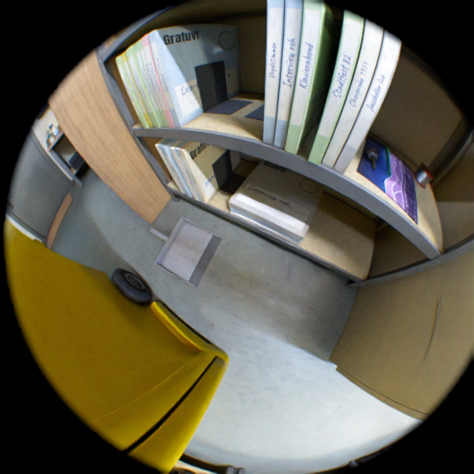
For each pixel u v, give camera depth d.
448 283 0.134
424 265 0.210
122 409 0.052
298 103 0.139
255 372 0.471
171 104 0.209
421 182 0.217
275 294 0.590
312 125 0.242
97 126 0.206
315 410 0.366
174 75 0.151
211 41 0.121
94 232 0.700
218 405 0.396
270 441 0.279
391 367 0.182
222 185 0.631
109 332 0.206
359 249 0.527
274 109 0.166
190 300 0.579
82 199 0.838
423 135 0.162
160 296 0.580
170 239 0.639
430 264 0.192
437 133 0.111
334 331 0.523
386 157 0.241
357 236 0.547
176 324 0.468
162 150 0.386
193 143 0.361
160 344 0.330
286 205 0.501
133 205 0.542
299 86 0.115
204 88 0.236
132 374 0.145
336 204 0.601
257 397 0.420
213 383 0.266
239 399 0.415
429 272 0.218
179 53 0.109
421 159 0.225
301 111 0.148
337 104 0.113
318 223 0.567
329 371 0.453
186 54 0.122
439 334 0.099
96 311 0.219
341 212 0.587
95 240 0.678
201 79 0.207
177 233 0.679
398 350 0.200
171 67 0.129
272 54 0.085
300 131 0.178
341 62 0.059
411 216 0.182
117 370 0.133
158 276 0.612
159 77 0.139
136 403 0.083
